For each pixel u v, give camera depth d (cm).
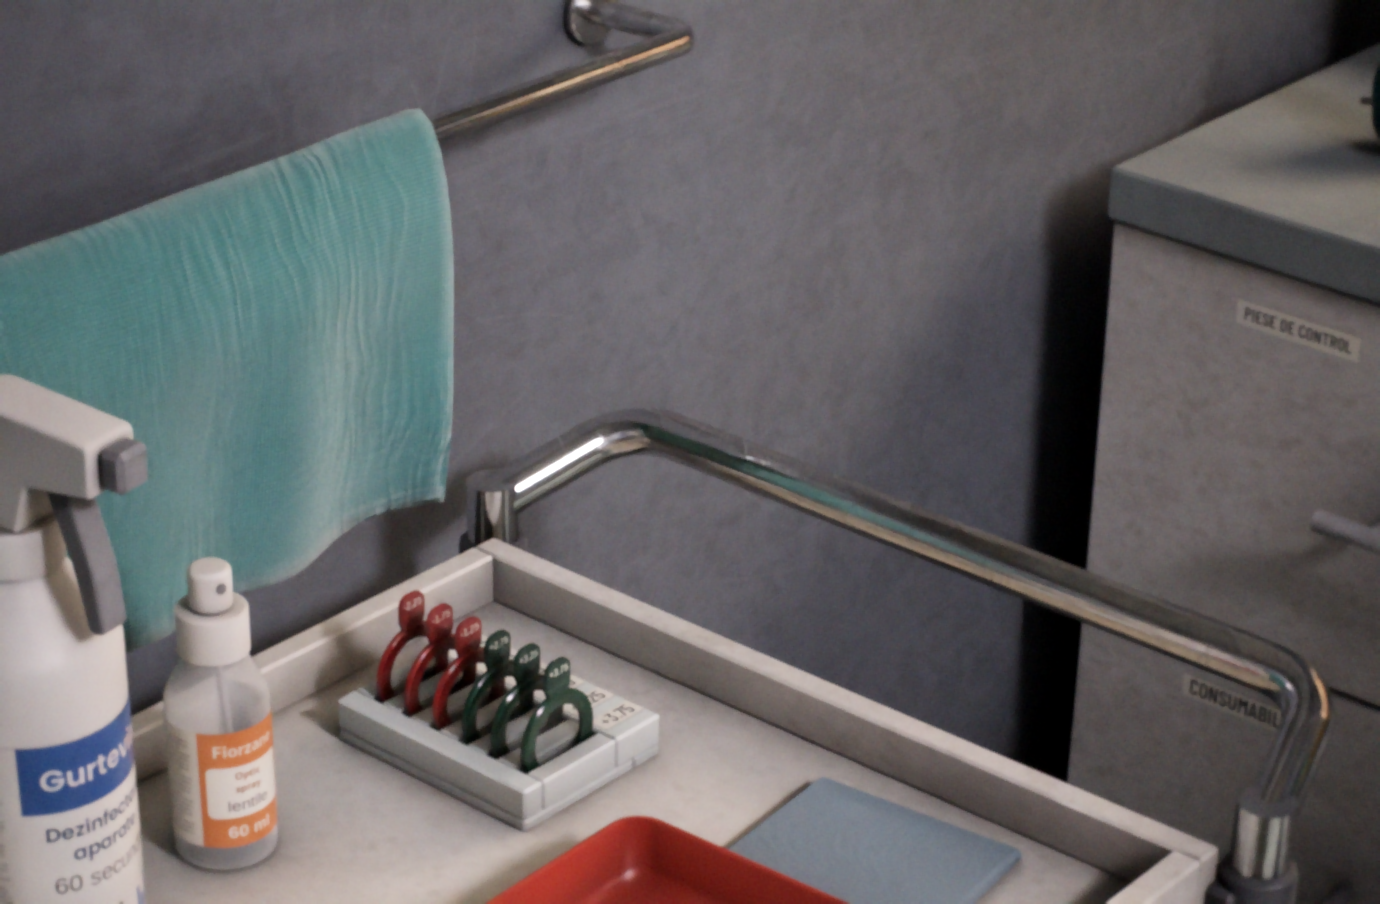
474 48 133.7
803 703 121.3
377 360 122.7
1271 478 167.3
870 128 157.9
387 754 119.6
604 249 144.6
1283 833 110.3
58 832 101.7
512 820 115.9
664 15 136.0
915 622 175.6
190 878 112.4
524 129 137.8
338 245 118.7
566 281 143.1
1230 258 164.6
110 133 119.2
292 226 117.1
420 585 128.0
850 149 157.1
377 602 126.6
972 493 176.1
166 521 115.7
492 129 136.1
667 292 149.2
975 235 168.4
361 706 120.1
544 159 139.4
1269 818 109.8
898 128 159.8
